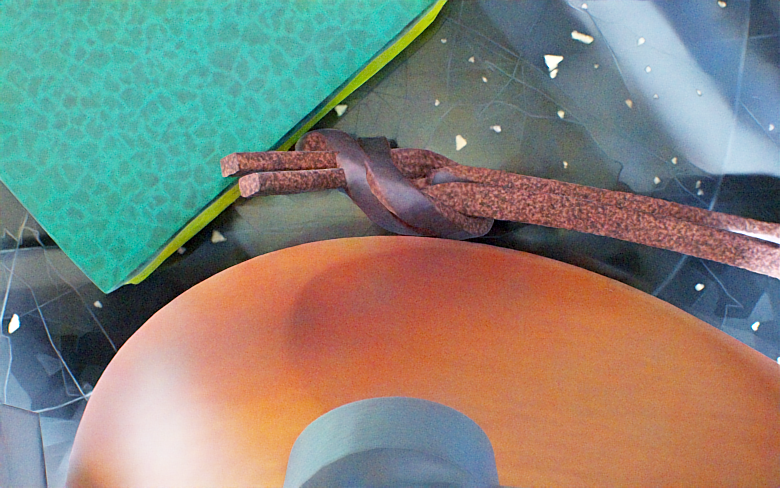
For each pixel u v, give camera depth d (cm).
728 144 23.7
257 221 24.1
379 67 23.3
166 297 24.2
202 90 21.6
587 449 17.0
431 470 7.4
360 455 7.4
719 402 18.5
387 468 7.4
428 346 17.9
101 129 21.7
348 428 7.7
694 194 23.8
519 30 23.8
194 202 21.7
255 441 16.0
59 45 21.7
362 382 17.0
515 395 17.5
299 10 21.5
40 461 17.5
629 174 23.8
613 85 23.8
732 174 23.8
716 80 23.7
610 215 22.5
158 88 21.7
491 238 23.9
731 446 17.7
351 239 20.1
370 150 22.0
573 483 16.4
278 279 18.5
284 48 21.6
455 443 7.7
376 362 17.4
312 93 21.6
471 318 18.7
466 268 19.7
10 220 24.2
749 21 23.7
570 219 22.4
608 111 23.8
